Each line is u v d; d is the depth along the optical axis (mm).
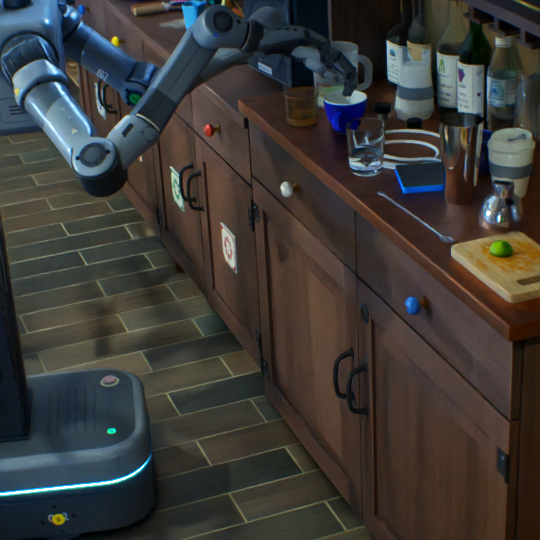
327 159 2831
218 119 3536
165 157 4188
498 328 2165
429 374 2512
